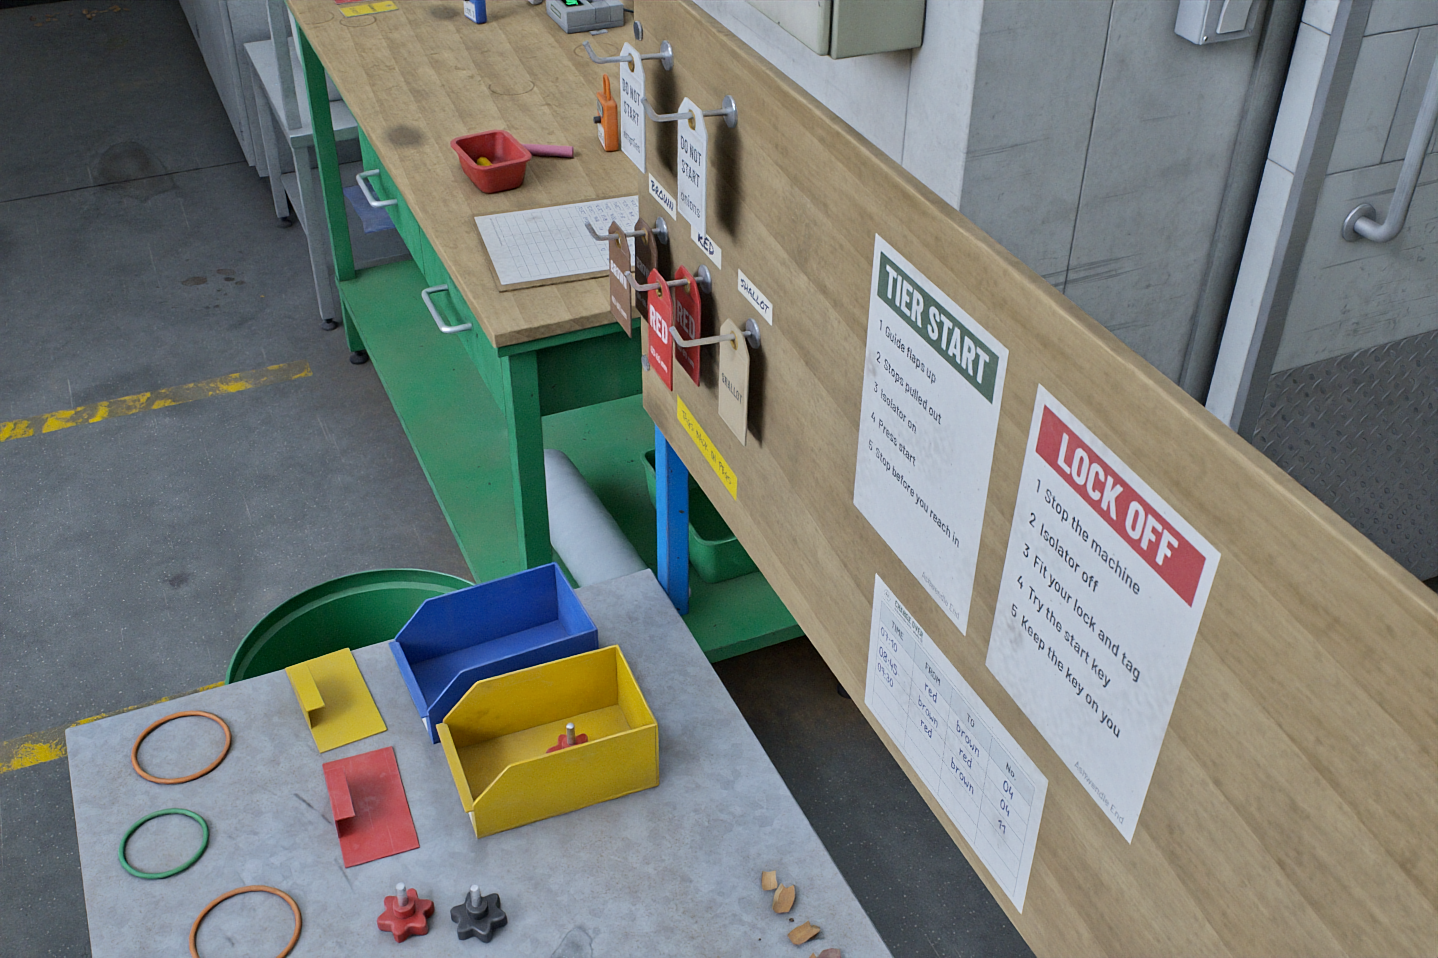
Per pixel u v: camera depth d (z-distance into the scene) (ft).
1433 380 7.925
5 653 8.511
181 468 9.984
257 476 9.920
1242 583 2.147
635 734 4.186
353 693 4.639
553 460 8.274
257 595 8.948
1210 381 7.584
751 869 4.112
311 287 11.997
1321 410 7.649
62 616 8.774
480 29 8.704
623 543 7.721
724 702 4.634
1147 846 2.552
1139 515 2.342
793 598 3.851
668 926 3.956
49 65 15.883
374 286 10.567
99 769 4.378
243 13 11.928
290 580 9.064
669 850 4.163
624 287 4.104
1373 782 1.987
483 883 4.063
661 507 4.885
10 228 12.798
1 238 12.647
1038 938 3.017
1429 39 6.448
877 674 3.458
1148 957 2.635
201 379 10.877
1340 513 8.278
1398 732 1.921
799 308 3.375
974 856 3.207
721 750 4.471
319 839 4.179
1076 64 6.153
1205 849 2.392
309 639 6.535
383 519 9.560
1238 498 2.110
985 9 5.811
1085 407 2.412
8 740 7.965
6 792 7.669
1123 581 2.427
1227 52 6.462
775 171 3.317
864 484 3.274
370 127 7.540
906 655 3.284
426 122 7.596
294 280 12.089
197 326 11.487
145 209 13.108
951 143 6.248
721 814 4.270
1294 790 2.147
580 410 9.317
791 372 3.507
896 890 7.239
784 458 3.677
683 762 4.431
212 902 3.981
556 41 8.553
